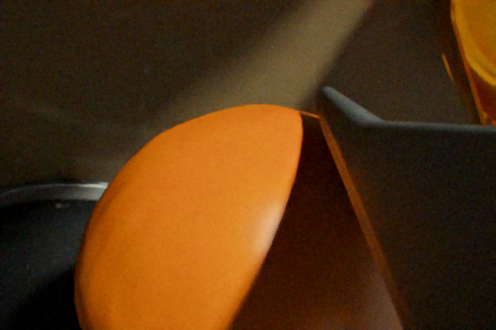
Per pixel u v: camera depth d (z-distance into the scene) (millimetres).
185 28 172
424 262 63
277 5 169
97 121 192
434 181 69
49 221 199
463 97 153
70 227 198
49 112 188
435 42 182
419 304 60
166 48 176
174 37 174
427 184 70
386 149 83
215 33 174
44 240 195
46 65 176
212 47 177
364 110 115
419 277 62
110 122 193
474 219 59
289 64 183
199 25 172
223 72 183
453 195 64
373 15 174
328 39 178
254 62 182
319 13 172
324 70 186
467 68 147
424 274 62
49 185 206
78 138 196
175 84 185
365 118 97
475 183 62
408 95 195
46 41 171
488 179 61
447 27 155
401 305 64
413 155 76
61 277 188
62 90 183
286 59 182
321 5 170
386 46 182
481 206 59
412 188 72
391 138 83
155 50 176
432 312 58
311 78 187
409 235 68
